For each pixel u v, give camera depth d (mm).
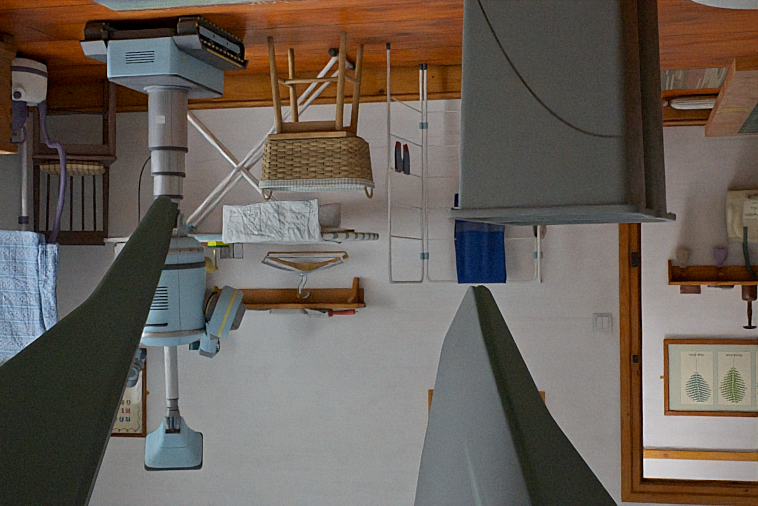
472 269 5524
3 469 108
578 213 2946
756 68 1551
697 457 6669
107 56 4622
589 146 2955
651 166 3194
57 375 122
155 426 5983
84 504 109
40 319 5289
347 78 4972
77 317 131
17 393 117
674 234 6734
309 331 5810
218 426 5907
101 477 6045
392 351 5714
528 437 141
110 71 4604
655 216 3098
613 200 2928
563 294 5534
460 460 155
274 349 5849
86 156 5590
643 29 3204
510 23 3059
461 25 4767
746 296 6515
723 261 6629
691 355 6691
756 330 6624
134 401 6005
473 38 3100
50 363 123
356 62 5141
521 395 149
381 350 5726
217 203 5595
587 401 5500
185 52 4616
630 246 5460
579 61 2978
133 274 141
